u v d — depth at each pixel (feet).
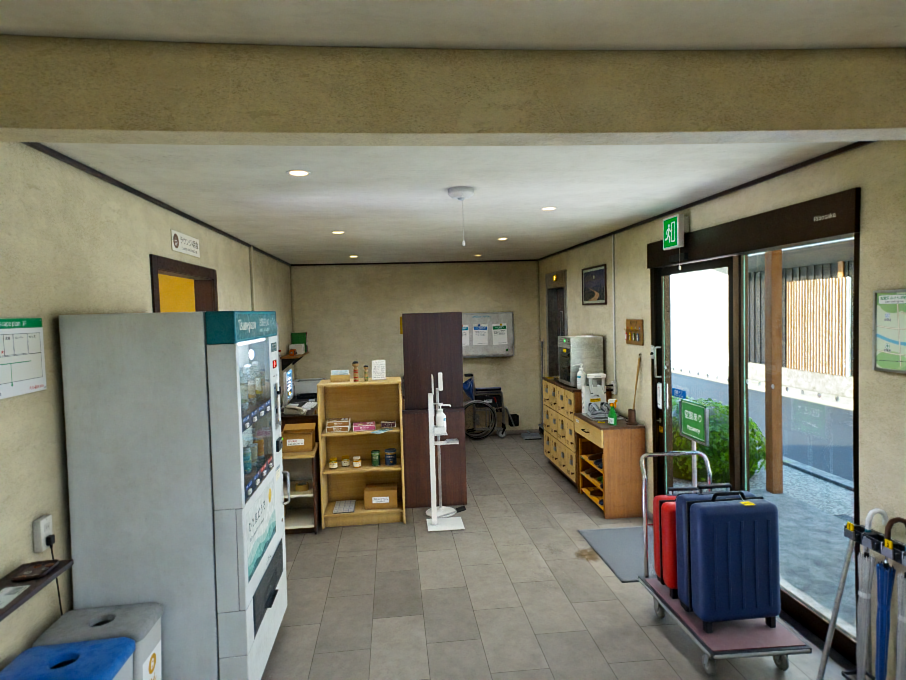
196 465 8.071
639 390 16.515
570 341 18.790
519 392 27.318
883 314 8.366
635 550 14.049
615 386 18.132
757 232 10.953
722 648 9.046
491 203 12.484
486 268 26.891
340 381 16.330
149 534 8.053
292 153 8.232
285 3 4.320
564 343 19.447
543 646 10.231
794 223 9.980
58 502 7.823
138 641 7.206
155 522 8.053
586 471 17.998
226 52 4.921
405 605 11.757
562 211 13.817
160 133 4.961
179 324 7.962
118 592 8.049
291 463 16.979
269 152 8.158
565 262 22.993
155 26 4.633
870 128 5.518
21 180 7.295
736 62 5.360
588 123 5.252
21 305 7.184
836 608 8.648
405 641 10.499
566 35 4.936
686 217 13.523
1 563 6.728
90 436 7.918
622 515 16.210
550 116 5.215
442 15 4.540
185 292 25.624
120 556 8.029
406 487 17.444
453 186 10.670
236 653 8.245
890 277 8.266
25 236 7.317
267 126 4.979
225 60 4.923
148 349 7.938
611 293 18.337
